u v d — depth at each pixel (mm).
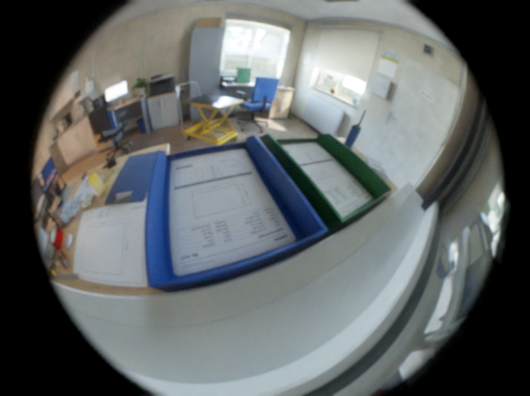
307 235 247
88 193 304
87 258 171
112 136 1168
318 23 1526
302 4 956
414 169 1173
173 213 245
